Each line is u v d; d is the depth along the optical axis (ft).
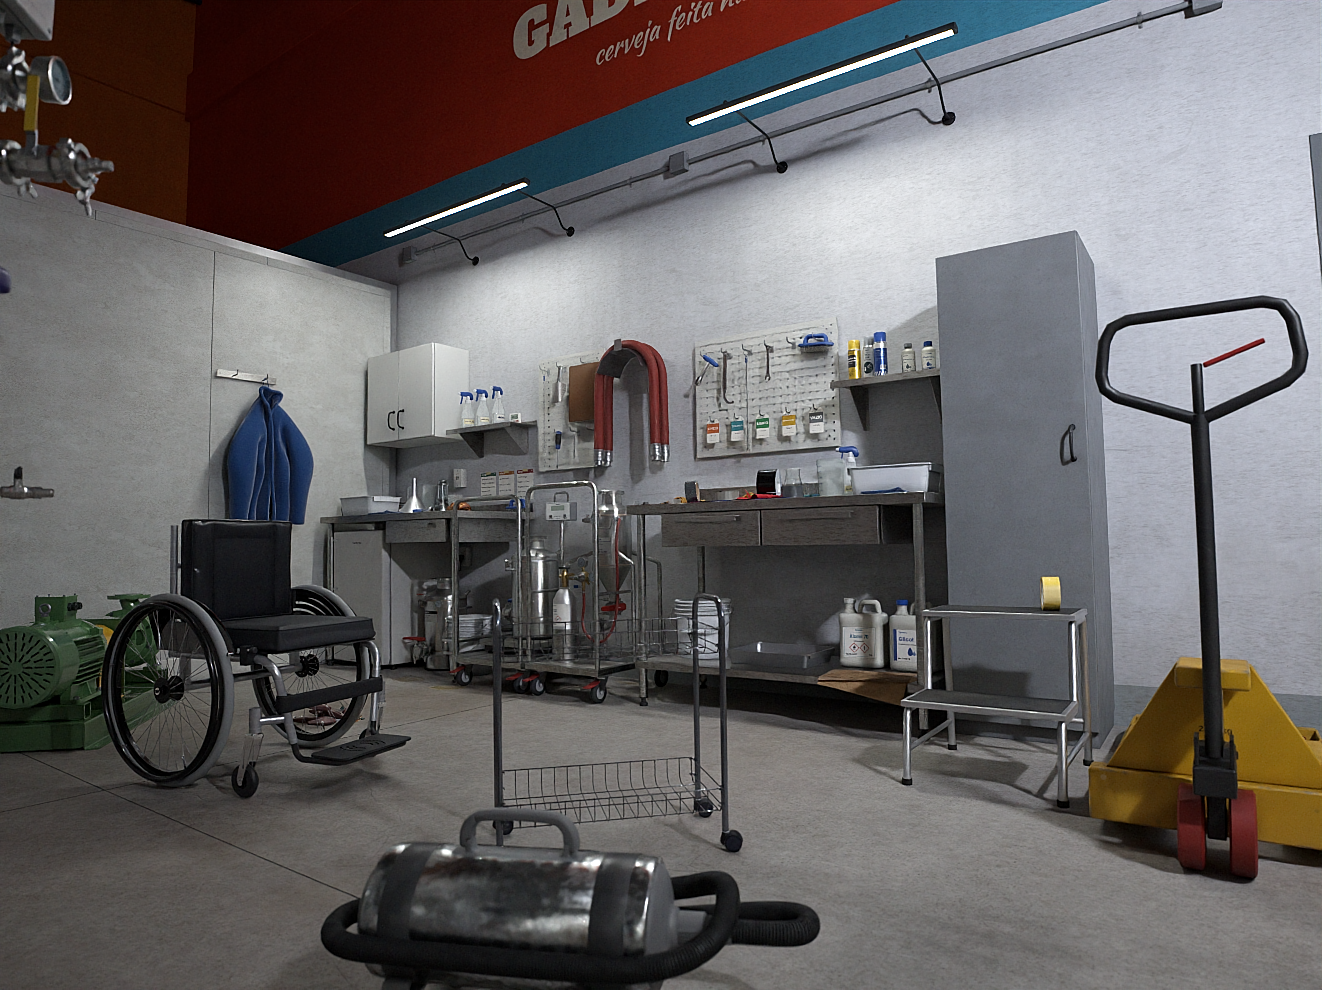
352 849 6.406
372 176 19.495
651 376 13.786
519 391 16.328
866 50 12.341
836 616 12.304
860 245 12.297
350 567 16.193
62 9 22.373
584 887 3.801
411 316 18.400
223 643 7.857
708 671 11.353
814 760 8.864
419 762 9.013
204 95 24.347
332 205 20.428
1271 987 4.113
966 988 4.255
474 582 16.874
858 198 12.341
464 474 17.082
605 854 4.024
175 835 6.700
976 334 9.834
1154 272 10.031
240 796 7.720
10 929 4.959
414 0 18.868
